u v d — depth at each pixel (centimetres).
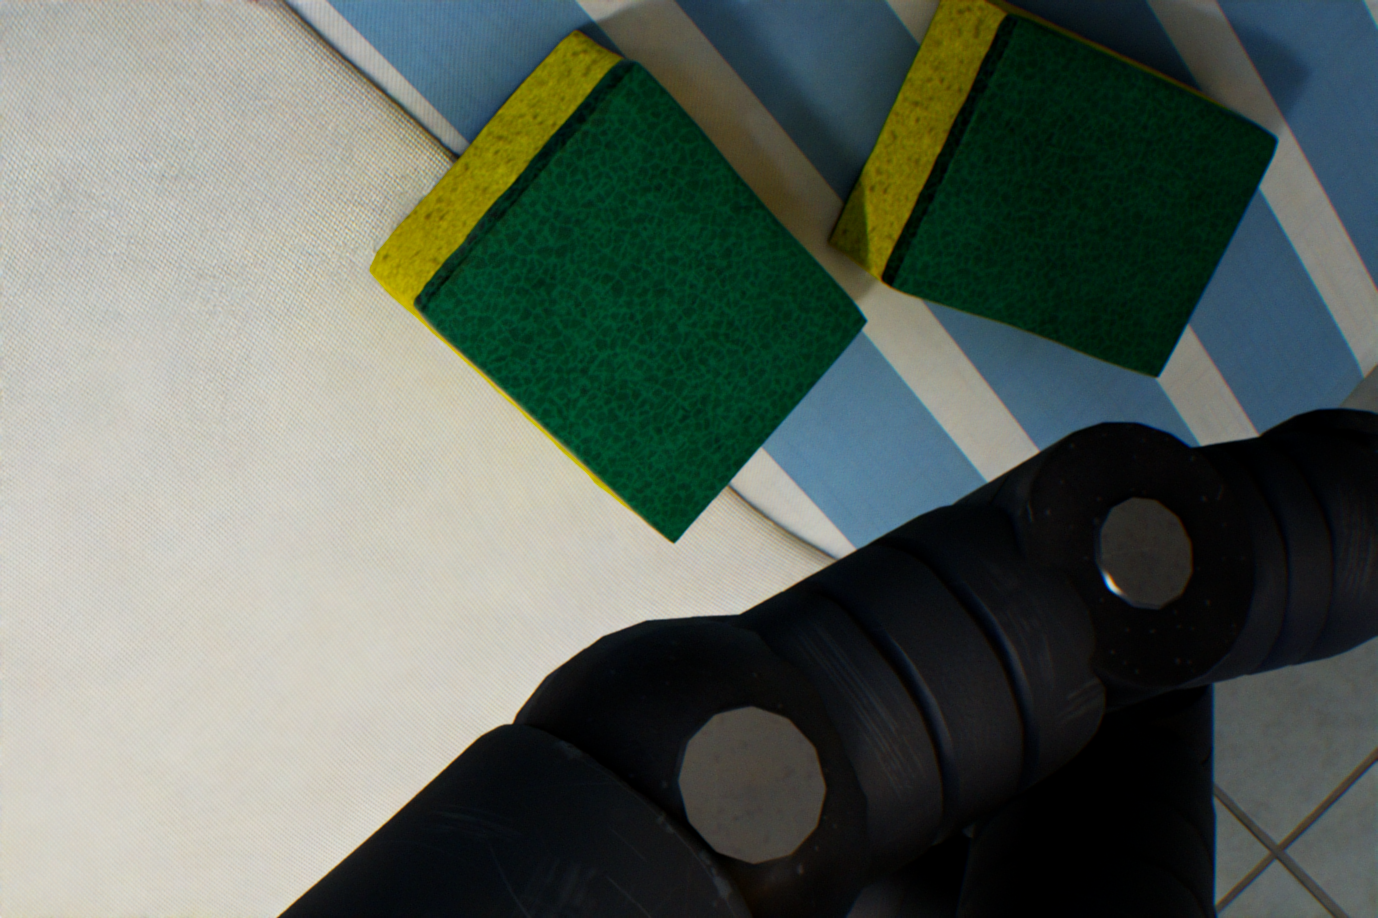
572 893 16.2
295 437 42.7
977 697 17.4
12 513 41.8
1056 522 17.9
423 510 44.4
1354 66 45.1
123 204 39.0
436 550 45.0
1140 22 42.9
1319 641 18.9
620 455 41.6
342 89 38.9
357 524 44.2
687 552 47.0
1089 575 17.9
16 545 42.2
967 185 41.0
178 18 37.4
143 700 45.1
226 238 40.0
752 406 42.1
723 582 47.7
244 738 46.3
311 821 48.1
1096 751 19.7
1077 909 17.5
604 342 40.2
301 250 40.5
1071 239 42.4
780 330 41.5
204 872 48.0
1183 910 17.8
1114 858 18.2
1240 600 18.0
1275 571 18.3
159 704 45.2
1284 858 55.7
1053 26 41.2
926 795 17.4
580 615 47.1
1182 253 43.4
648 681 17.2
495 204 38.5
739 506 46.7
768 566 47.8
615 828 16.5
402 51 38.9
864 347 45.4
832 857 17.0
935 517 18.5
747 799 16.8
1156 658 17.8
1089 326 43.8
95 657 44.2
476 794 17.1
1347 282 48.5
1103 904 17.6
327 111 39.1
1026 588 17.7
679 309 40.4
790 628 17.7
